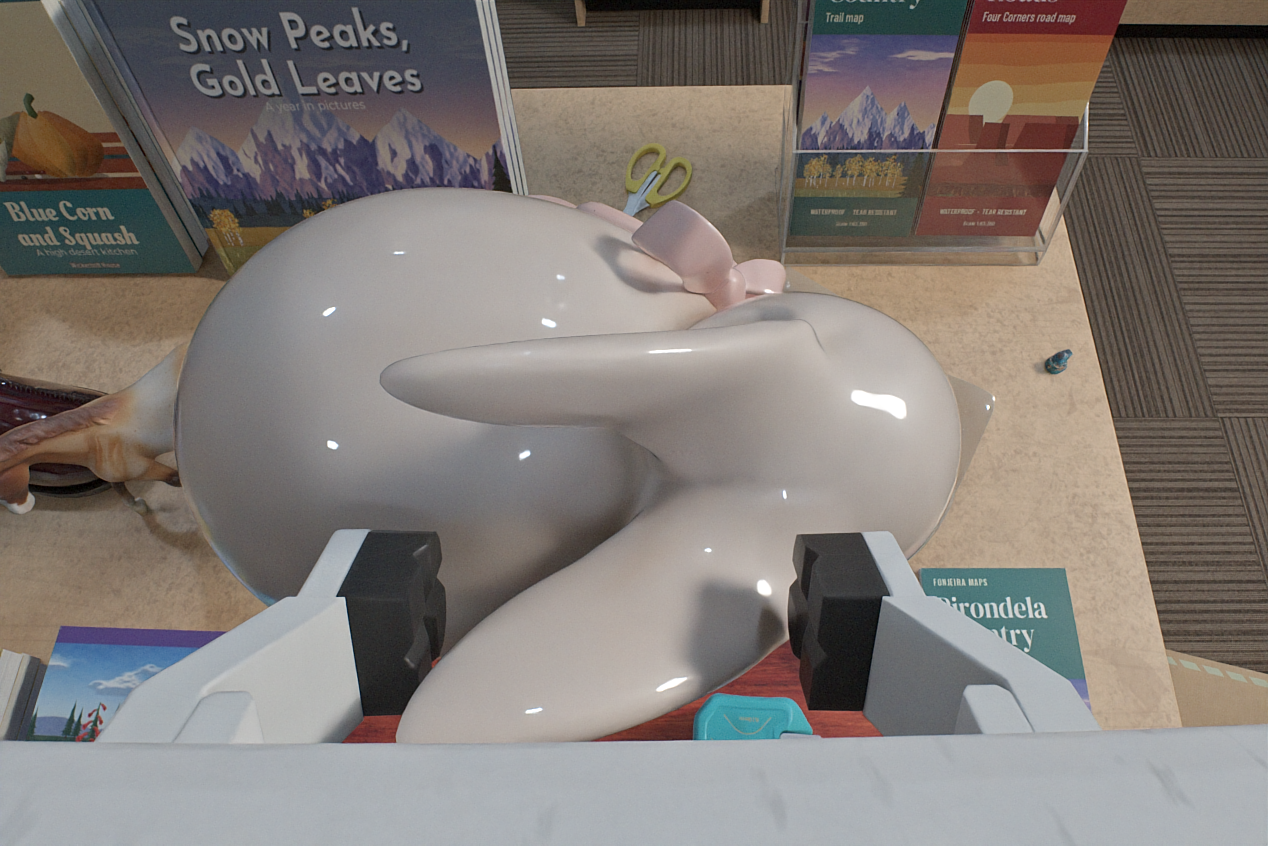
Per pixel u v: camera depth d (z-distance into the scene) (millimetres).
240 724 77
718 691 527
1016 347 631
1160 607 1333
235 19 516
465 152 586
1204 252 1631
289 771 63
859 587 103
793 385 121
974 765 66
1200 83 1829
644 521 127
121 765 63
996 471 588
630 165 714
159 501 600
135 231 650
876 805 62
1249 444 1450
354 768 64
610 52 1929
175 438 145
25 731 503
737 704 480
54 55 538
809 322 132
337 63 537
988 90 559
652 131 738
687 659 108
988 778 65
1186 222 1664
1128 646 532
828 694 108
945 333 638
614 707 99
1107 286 1604
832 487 129
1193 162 1731
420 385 84
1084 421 602
